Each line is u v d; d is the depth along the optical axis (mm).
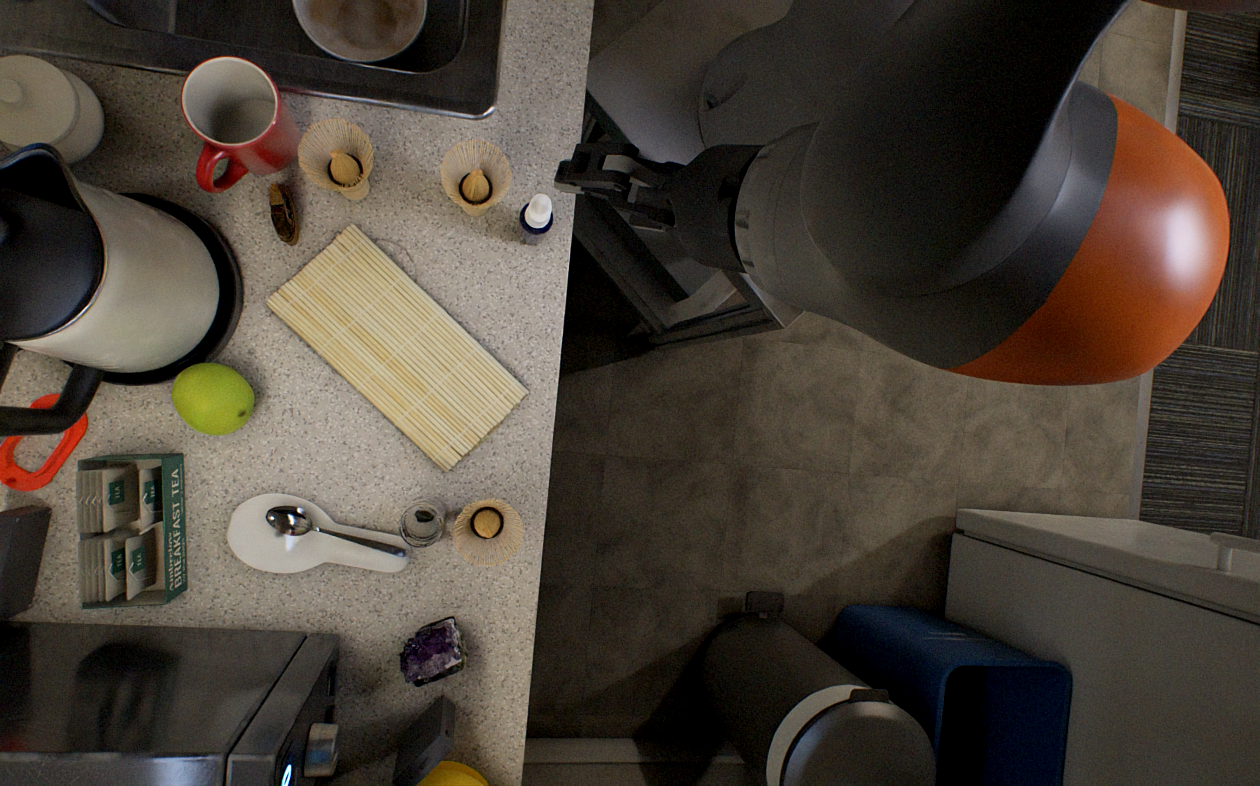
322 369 746
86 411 707
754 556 1801
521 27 775
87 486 654
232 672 617
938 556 1894
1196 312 296
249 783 490
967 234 263
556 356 790
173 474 696
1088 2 248
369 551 753
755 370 1790
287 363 740
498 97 772
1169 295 284
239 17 889
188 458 725
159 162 714
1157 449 2013
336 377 749
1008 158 254
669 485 1757
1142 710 1302
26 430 571
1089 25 248
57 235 502
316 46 906
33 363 697
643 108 977
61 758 467
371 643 761
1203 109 2016
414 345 755
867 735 1264
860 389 1843
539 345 786
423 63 930
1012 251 271
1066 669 1440
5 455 685
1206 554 1406
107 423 711
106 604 674
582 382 1713
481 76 766
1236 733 1143
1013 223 261
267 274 734
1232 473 2062
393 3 909
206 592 731
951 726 1738
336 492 752
